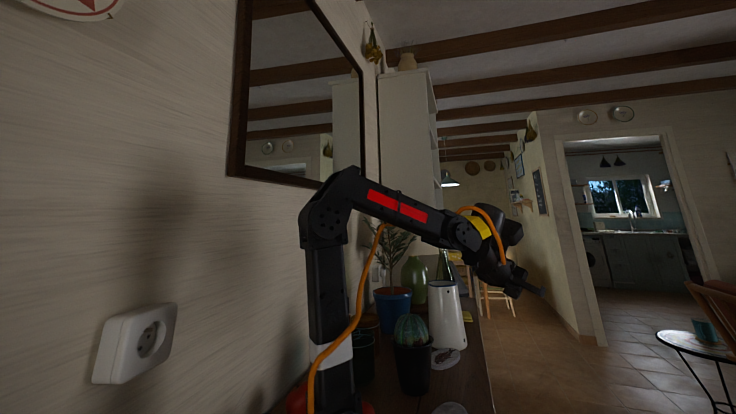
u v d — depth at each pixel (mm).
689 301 5187
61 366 400
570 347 3339
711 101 3644
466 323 1215
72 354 409
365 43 1899
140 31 518
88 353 423
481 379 821
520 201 4701
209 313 597
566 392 2544
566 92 3595
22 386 371
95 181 438
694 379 2833
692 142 3596
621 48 2705
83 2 427
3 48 374
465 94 3171
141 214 490
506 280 649
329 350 436
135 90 499
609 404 2421
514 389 2564
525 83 3013
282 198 853
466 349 991
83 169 427
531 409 2327
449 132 4746
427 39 2387
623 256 5899
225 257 641
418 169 1872
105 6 450
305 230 490
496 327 3861
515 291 653
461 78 3090
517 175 5583
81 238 420
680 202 3524
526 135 4152
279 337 798
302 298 916
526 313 4389
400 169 1898
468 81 3145
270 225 792
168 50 561
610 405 2413
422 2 1983
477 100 3705
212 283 607
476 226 601
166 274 521
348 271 1281
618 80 3348
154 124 521
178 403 535
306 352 918
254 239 729
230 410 637
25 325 373
